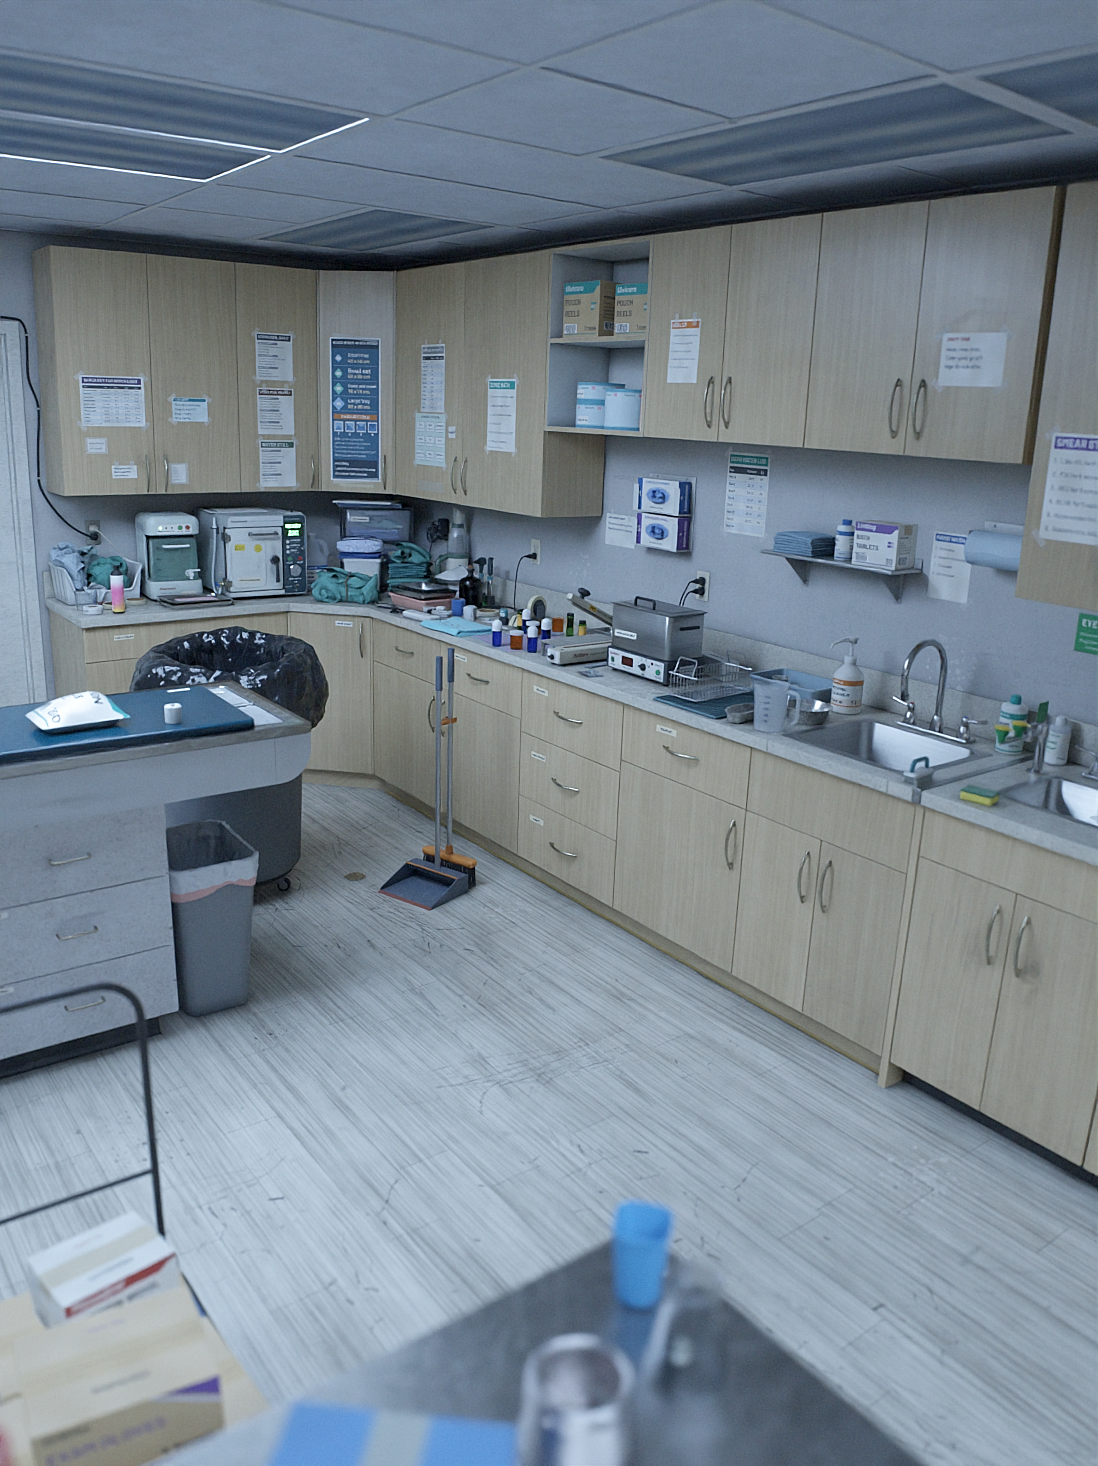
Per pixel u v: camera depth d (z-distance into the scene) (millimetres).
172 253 5214
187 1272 2433
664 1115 3081
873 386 3279
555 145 3022
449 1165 2837
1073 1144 2774
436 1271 2478
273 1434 1046
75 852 3031
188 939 3365
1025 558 2977
